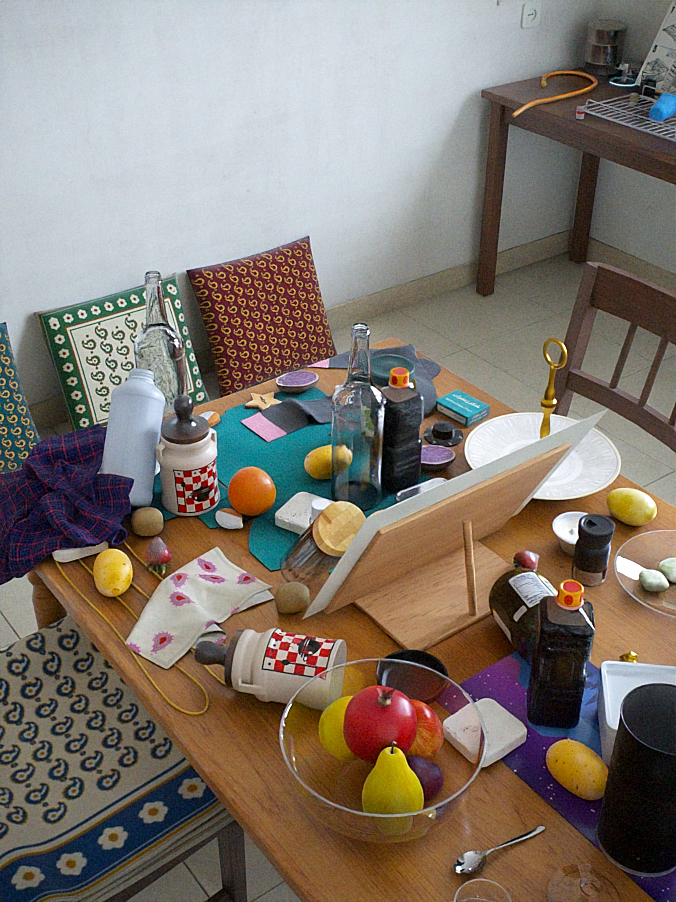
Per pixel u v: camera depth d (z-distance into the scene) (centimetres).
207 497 180.2
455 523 157.7
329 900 123.3
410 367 192.8
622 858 125.9
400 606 162.2
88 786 170.5
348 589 155.1
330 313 390.4
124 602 163.6
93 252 324.9
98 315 325.4
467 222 413.0
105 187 317.8
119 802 168.0
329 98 350.6
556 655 136.6
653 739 127.8
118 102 308.6
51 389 337.2
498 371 372.2
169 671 152.1
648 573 166.2
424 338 391.0
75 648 192.2
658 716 125.8
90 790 169.9
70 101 300.1
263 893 209.3
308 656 141.9
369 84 357.5
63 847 161.0
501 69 388.9
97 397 326.8
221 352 350.1
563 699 140.4
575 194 442.7
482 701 145.0
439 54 369.3
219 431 201.3
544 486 183.8
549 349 385.2
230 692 149.0
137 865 158.7
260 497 176.4
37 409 336.0
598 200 434.2
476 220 415.4
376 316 404.6
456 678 151.5
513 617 151.3
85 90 301.3
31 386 332.5
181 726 144.0
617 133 342.9
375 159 373.0
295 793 135.3
